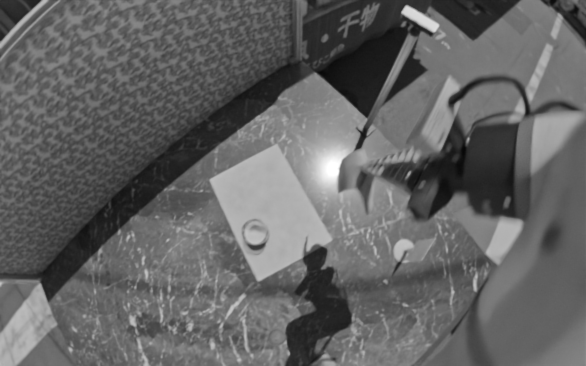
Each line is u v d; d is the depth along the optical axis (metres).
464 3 2.446
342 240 0.828
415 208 0.244
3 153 0.361
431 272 0.785
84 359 0.650
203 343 0.715
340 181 0.479
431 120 0.189
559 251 0.052
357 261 0.806
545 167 0.123
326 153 0.925
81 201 0.737
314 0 1.175
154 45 0.552
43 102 0.397
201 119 0.961
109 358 0.667
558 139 0.115
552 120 0.126
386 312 0.748
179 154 0.929
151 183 0.893
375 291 0.772
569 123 0.110
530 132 0.139
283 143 0.938
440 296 0.756
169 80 0.689
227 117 0.976
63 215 0.696
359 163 0.399
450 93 0.201
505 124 0.171
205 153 0.928
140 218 0.850
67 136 0.524
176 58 0.643
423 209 0.243
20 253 0.581
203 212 0.859
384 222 0.845
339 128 0.957
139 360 0.677
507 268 0.083
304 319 0.748
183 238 0.830
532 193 0.135
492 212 0.182
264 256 0.813
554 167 0.067
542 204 0.070
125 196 0.876
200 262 0.805
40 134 0.441
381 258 0.807
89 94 0.501
